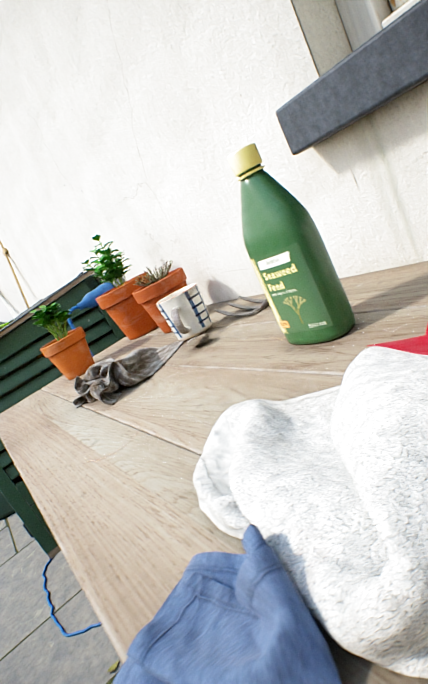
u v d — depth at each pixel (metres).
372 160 0.584
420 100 0.500
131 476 0.430
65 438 0.651
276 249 0.475
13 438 0.807
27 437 0.764
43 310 1.042
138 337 1.156
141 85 0.860
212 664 0.186
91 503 0.418
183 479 0.376
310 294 0.478
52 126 1.260
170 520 0.330
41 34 1.050
